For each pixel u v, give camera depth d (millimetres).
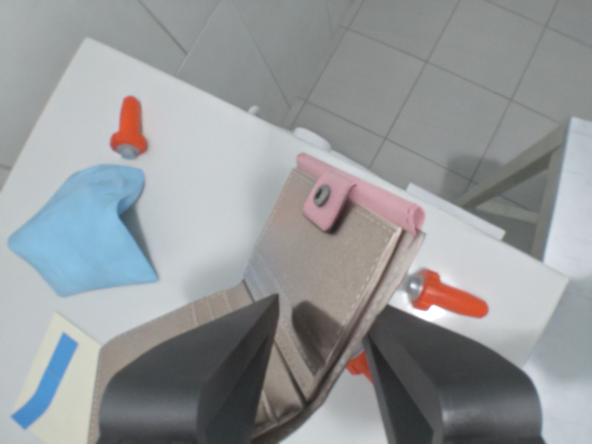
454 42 1213
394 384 108
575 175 445
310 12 1044
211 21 698
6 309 409
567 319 428
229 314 113
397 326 100
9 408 395
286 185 187
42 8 411
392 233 111
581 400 413
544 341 429
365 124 1232
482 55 1193
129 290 384
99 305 388
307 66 1221
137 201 395
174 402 66
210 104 393
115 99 415
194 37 679
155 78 409
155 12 569
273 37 935
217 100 393
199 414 66
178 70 689
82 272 348
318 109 1265
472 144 1167
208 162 386
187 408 65
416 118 1206
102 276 353
